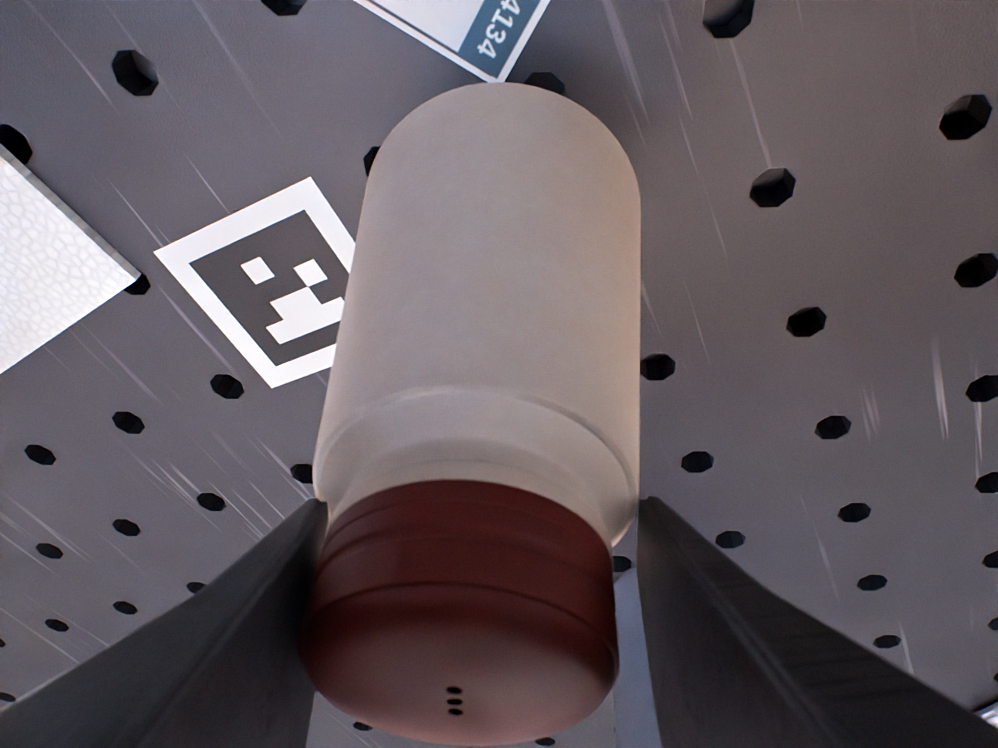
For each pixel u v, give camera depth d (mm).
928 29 177
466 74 191
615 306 112
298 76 195
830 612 333
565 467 91
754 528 299
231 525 322
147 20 188
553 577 76
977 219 207
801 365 245
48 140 211
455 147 127
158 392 273
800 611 71
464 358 91
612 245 121
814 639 66
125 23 189
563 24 182
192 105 202
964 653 347
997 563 307
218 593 74
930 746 52
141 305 247
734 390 253
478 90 140
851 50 181
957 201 204
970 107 198
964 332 232
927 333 233
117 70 199
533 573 75
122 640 65
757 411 259
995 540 294
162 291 243
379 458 91
